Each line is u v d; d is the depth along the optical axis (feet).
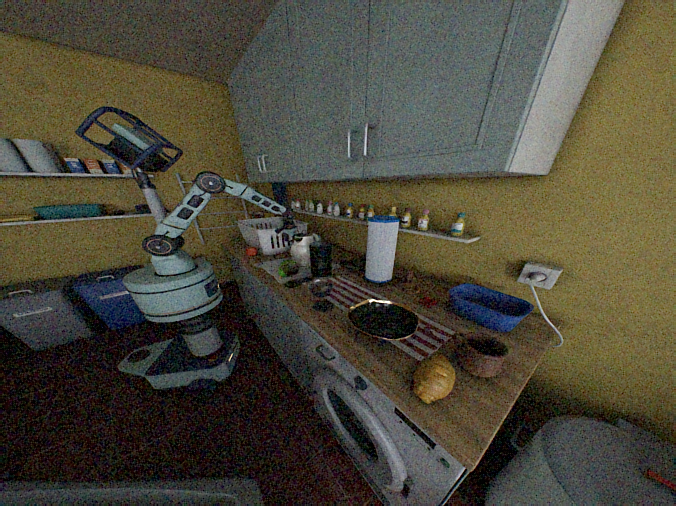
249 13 3.596
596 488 1.532
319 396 2.842
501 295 2.308
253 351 5.102
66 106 4.677
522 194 2.135
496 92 1.274
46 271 5.465
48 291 4.821
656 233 1.613
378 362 1.724
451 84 1.436
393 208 3.167
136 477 2.904
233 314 6.580
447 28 1.356
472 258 2.712
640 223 1.653
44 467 3.015
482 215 2.467
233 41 4.288
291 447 3.224
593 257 1.903
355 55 1.906
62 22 3.761
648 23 1.379
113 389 4.175
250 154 4.503
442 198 2.755
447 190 2.675
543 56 1.099
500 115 1.298
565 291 2.125
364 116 2.045
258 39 2.948
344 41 1.945
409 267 3.540
